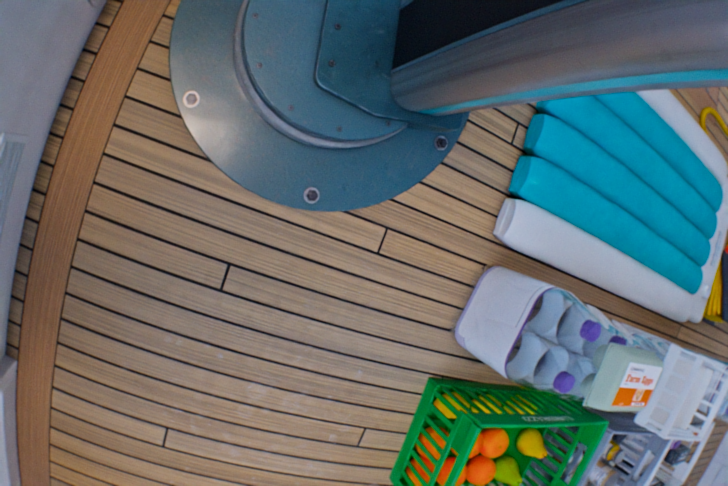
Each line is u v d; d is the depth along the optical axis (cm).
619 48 25.7
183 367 73.2
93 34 59.8
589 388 60.4
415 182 78.0
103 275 66.5
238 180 68.0
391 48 61.8
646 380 59.7
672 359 70.5
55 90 50.0
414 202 83.6
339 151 72.7
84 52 59.8
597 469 112.0
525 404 87.0
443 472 89.3
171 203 69.2
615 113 89.9
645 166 93.5
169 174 68.4
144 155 66.5
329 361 82.4
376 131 64.5
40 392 63.6
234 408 77.4
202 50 62.9
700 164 103.4
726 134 121.7
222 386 76.1
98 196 64.6
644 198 94.2
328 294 80.5
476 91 45.6
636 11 22.8
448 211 86.3
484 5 40.1
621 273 94.4
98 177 64.2
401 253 84.2
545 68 33.9
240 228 73.7
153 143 66.7
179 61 61.9
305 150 70.8
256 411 78.9
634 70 26.9
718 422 162.0
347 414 85.4
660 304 103.9
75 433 66.7
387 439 89.5
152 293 69.9
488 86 43.0
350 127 63.1
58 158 61.1
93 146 63.1
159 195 68.3
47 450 64.5
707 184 105.7
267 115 63.0
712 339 137.6
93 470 68.5
